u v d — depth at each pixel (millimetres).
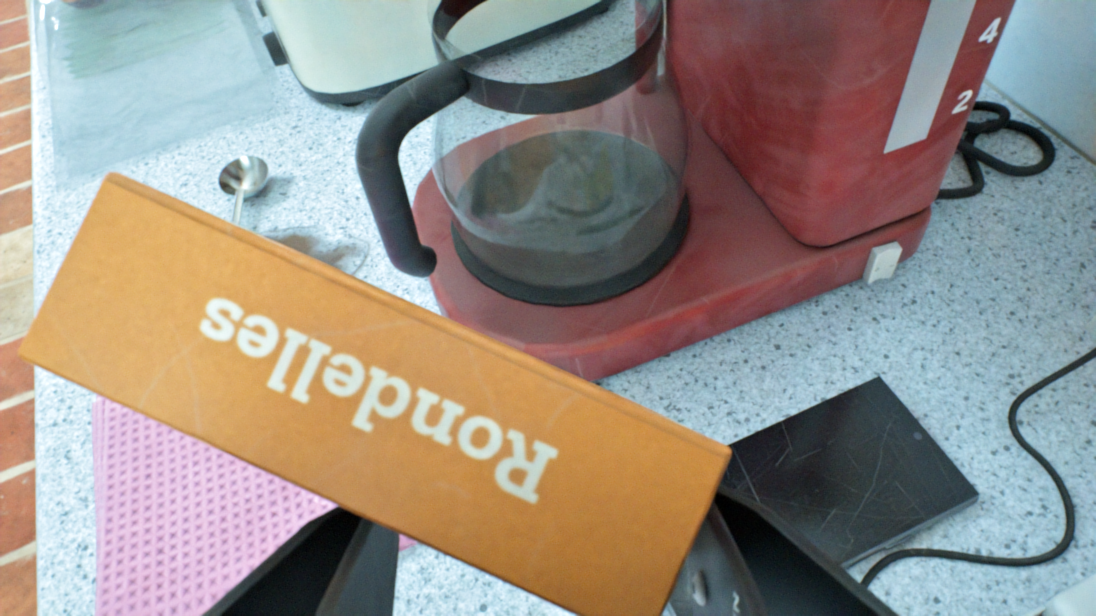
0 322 1702
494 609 347
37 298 491
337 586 107
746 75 388
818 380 402
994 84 521
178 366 118
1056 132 492
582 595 115
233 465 397
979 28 318
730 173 442
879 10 293
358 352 117
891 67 315
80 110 606
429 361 117
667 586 115
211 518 381
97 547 379
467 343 117
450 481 116
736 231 415
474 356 117
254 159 528
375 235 494
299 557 124
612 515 115
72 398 439
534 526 115
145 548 373
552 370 118
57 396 441
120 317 118
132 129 585
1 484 1456
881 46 305
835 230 389
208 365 118
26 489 1444
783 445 372
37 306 487
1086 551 339
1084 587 304
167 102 601
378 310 118
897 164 367
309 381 117
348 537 133
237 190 512
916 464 360
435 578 358
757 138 400
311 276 118
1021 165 479
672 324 389
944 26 308
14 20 2479
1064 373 365
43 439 425
